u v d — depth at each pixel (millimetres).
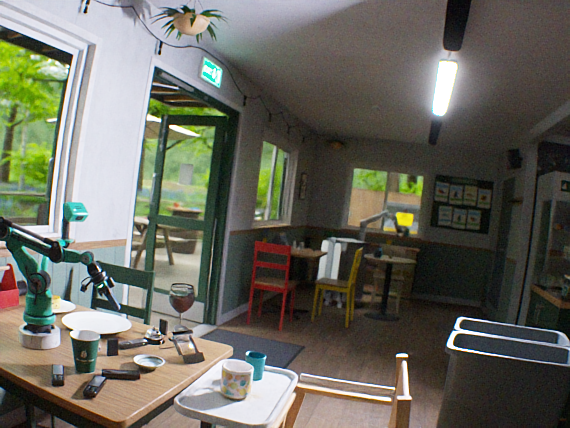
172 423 2307
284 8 2567
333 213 7429
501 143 5797
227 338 4022
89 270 1302
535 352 1501
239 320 4709
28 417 1849
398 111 5015
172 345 1518
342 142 7366
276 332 4433
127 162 2690
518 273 4776
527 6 1926
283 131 5663
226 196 4308
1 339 1226
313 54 3419
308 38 3065
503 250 5451
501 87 3400
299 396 1350
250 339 4087
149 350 1429
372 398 1296
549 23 2038
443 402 1450
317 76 4047
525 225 4746
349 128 6598
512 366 1325
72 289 2309
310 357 3784
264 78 4328
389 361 3851
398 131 6267
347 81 4083
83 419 1010
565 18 1917
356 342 4367
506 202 5778
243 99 4305
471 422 1387
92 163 2365
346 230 7372
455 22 2206
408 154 7082
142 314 2199
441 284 6968
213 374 1322
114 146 2537
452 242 6917
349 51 3234
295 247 5405
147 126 6556
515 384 1318
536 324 2741
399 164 7125
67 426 2009
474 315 6104
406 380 1107
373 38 2888
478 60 2911
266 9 2609
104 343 1413
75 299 2340
